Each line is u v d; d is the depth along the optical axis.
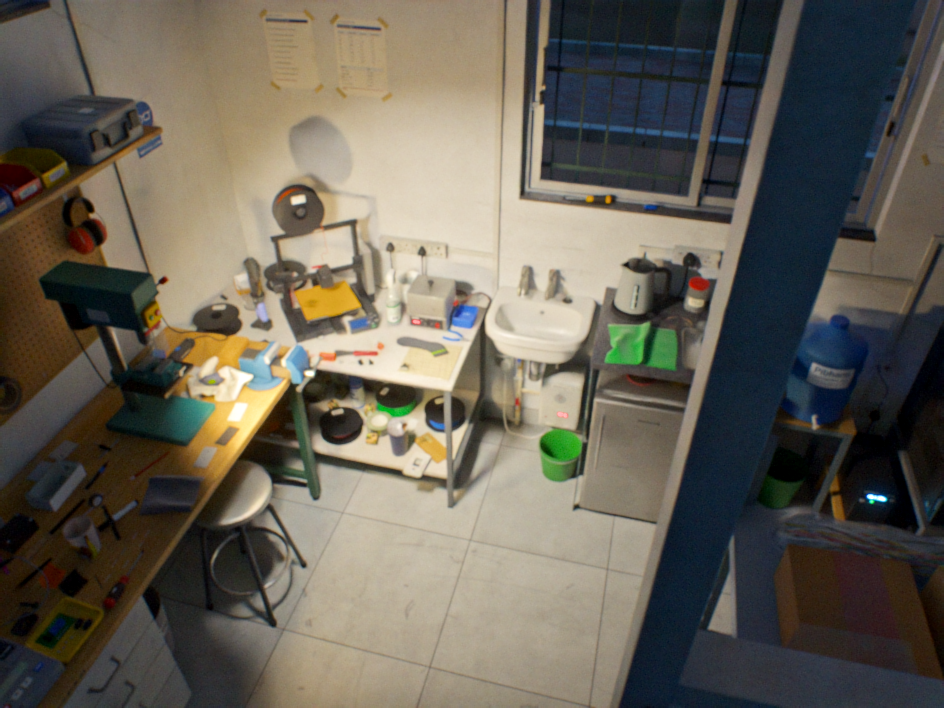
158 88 2.676
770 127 0.332
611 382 2.874
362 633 2.749
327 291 3.153
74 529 2.015
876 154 2.588
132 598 1.919
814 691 0.617
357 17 2.676
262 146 3.119
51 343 2.338
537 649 2.697
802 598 0.948
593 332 3.261
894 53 0.297
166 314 2.946
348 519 3.192
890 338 2.884
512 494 3.310
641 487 3.020
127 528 2.104
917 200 2.549
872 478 2.836
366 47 2.736
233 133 3.116
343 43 2.749
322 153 3.064
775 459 3.293
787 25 0.325
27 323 2.227
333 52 2.782
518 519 3.194
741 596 1.041
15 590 1.930
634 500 3.077
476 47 2.632
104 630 1.839
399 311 3.075
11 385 2.140
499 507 3.249
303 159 3.106
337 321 3.039
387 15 2.643
